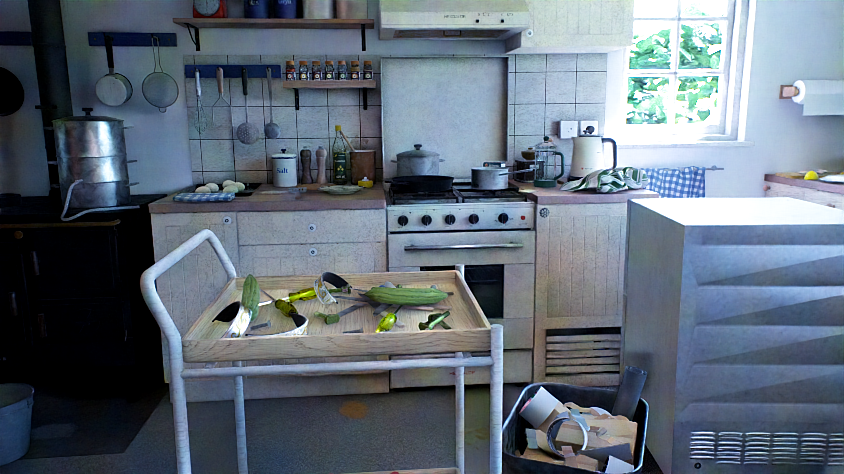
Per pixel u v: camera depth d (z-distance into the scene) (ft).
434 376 9.008
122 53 9.956
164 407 8.853
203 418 8.516
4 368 8.684
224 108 10.191
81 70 9.952
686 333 6.515
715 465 6.773
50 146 9.535
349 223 8.549
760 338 6.506
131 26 9.899
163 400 9.068
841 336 6.482
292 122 10.313
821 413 6.629
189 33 9.981
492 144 10.414
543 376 9.158
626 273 8.306
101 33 9.825
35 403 9.035
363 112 10.374
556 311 9.002
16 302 8.381
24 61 9.868
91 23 9.847
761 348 6.524
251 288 4.631
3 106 9.743
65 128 8.613
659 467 7.249
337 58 10.196
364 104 10.338
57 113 9.477
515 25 8.814
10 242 8.406
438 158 9.779
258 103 10.219
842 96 10.538
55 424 8.416
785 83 10.879
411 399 8.988
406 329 4.173
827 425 6.664
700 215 6.867
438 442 7.821
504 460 4.372
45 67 9.339
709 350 6.541
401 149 10.308
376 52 10.253
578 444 4.614
